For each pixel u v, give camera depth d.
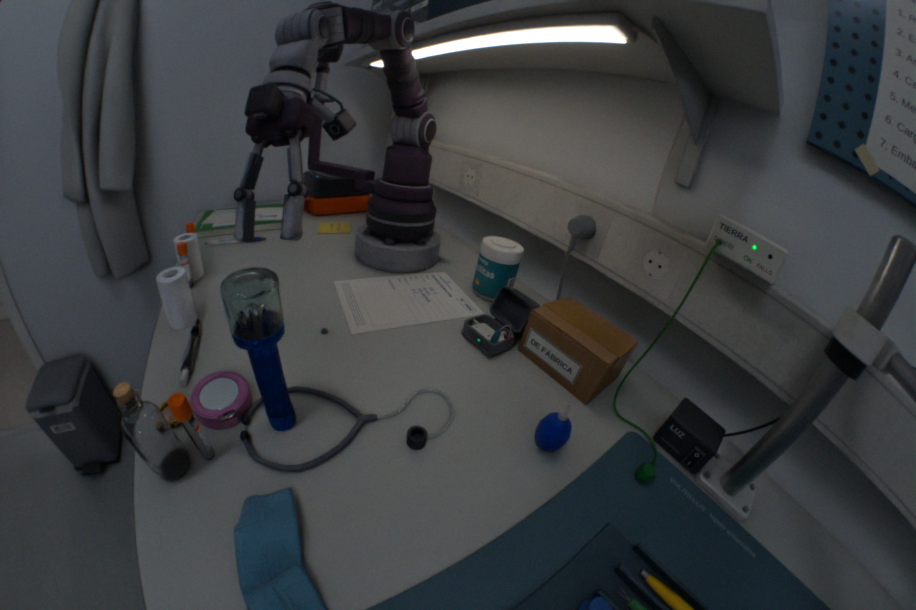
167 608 0.092
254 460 0.224
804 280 0.248
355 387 0.329
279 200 0.833
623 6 0.169
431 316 0.472
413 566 0.188
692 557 0.203
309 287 0.473
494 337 0.411
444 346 0.421
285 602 0.128
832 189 0.194
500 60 0.477
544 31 0.250
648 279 0.382
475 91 0.633
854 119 0.136
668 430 0.317
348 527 0.203
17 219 0.266
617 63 0.320
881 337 0.120
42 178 0.298
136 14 0.271
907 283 0.130
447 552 0.203
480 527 0.226
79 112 0.269
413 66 0.384
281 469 0.223
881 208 0.145
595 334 0.386
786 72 0.189
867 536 0.137
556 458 0.300
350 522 0.207
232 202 0.776
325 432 0.272
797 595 0.135
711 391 0.370
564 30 0.233
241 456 0.223
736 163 0.288
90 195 0.388
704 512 0.247
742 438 0.331
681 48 0.200
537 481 0.274
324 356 0.356
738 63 0.168
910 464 0.097
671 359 0.419
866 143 0.133
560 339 0.384
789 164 0.231
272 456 0.234
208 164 0.668
